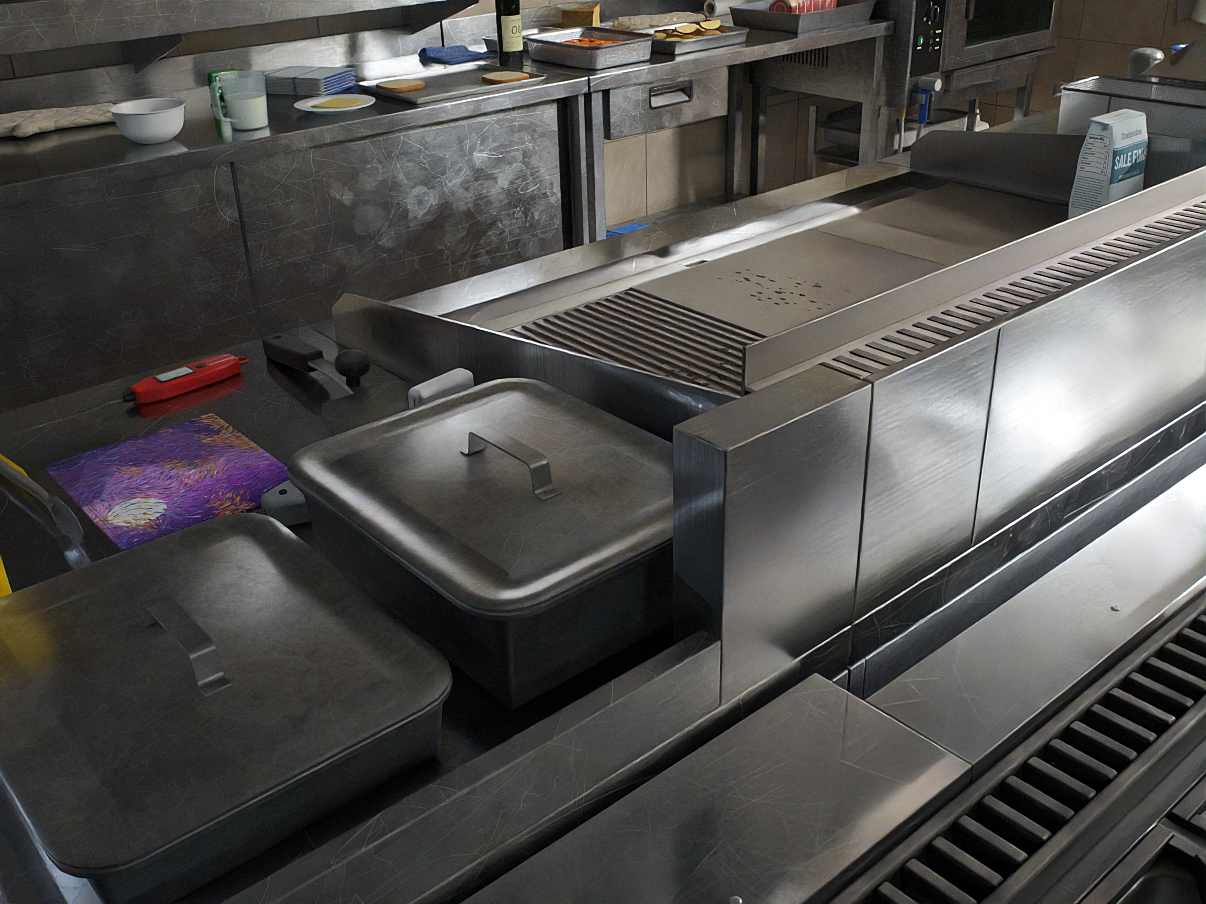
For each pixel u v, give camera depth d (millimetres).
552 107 3123
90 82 2956
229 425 1298
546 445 1010
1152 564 1035
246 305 2716
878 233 1861
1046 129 2435
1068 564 1039
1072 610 979
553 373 1160
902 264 1726
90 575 917
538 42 3305
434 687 782
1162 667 888
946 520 990
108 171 2395
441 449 1009
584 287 1742
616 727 786
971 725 858
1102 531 1217
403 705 766
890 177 2140
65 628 853
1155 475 1261
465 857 729
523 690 854
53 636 845
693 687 829
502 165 3080
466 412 1073
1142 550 1055
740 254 1789
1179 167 1819
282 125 2686
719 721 865
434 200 2980
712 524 799
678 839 769
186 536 963
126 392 1390
